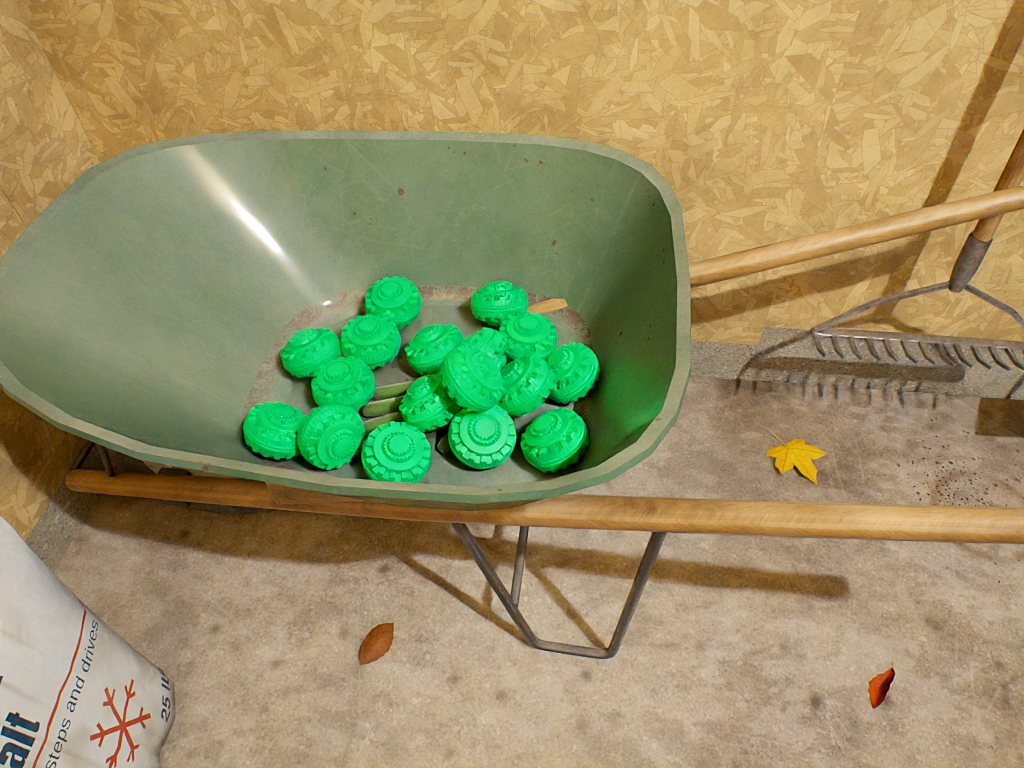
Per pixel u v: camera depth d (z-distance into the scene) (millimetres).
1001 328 1263
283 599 1169
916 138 1022
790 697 1029
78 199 876
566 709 1034
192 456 636
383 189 1037
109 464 1068
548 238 1029
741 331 1359
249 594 1177
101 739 857
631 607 926
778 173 1098
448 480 865
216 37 1051
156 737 979
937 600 1116
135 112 1168
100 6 1033
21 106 1067
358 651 1105
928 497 1245
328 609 1154
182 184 977
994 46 908
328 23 1014
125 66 1105
